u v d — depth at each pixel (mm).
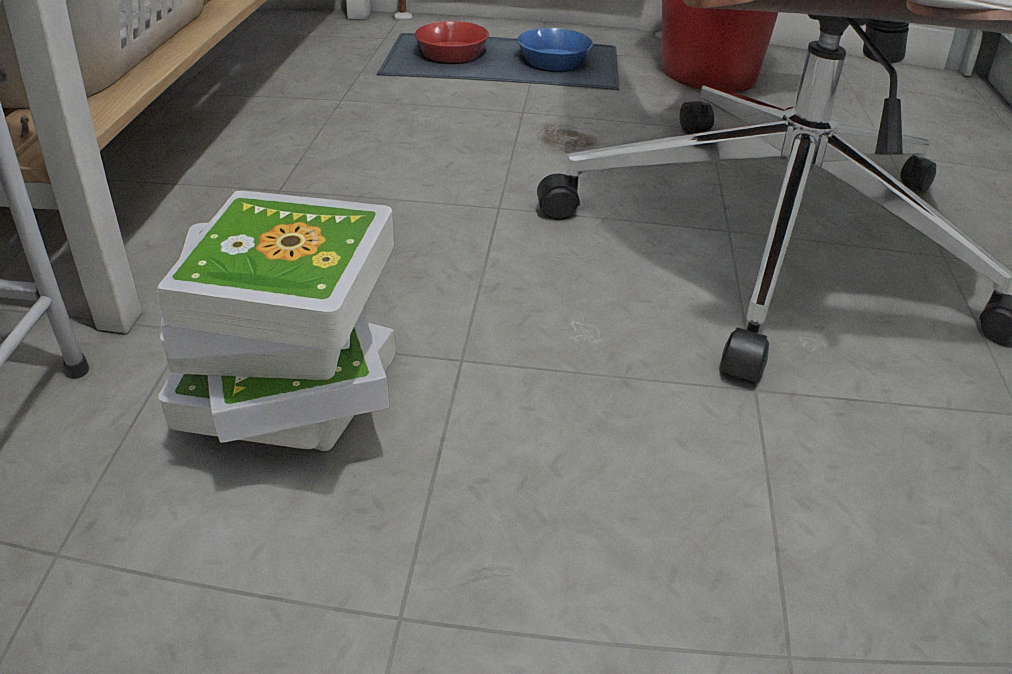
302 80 1551
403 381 911
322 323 642
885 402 906
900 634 673
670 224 1182
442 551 739
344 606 689
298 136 1363
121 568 702
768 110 1149
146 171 1265
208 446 823
